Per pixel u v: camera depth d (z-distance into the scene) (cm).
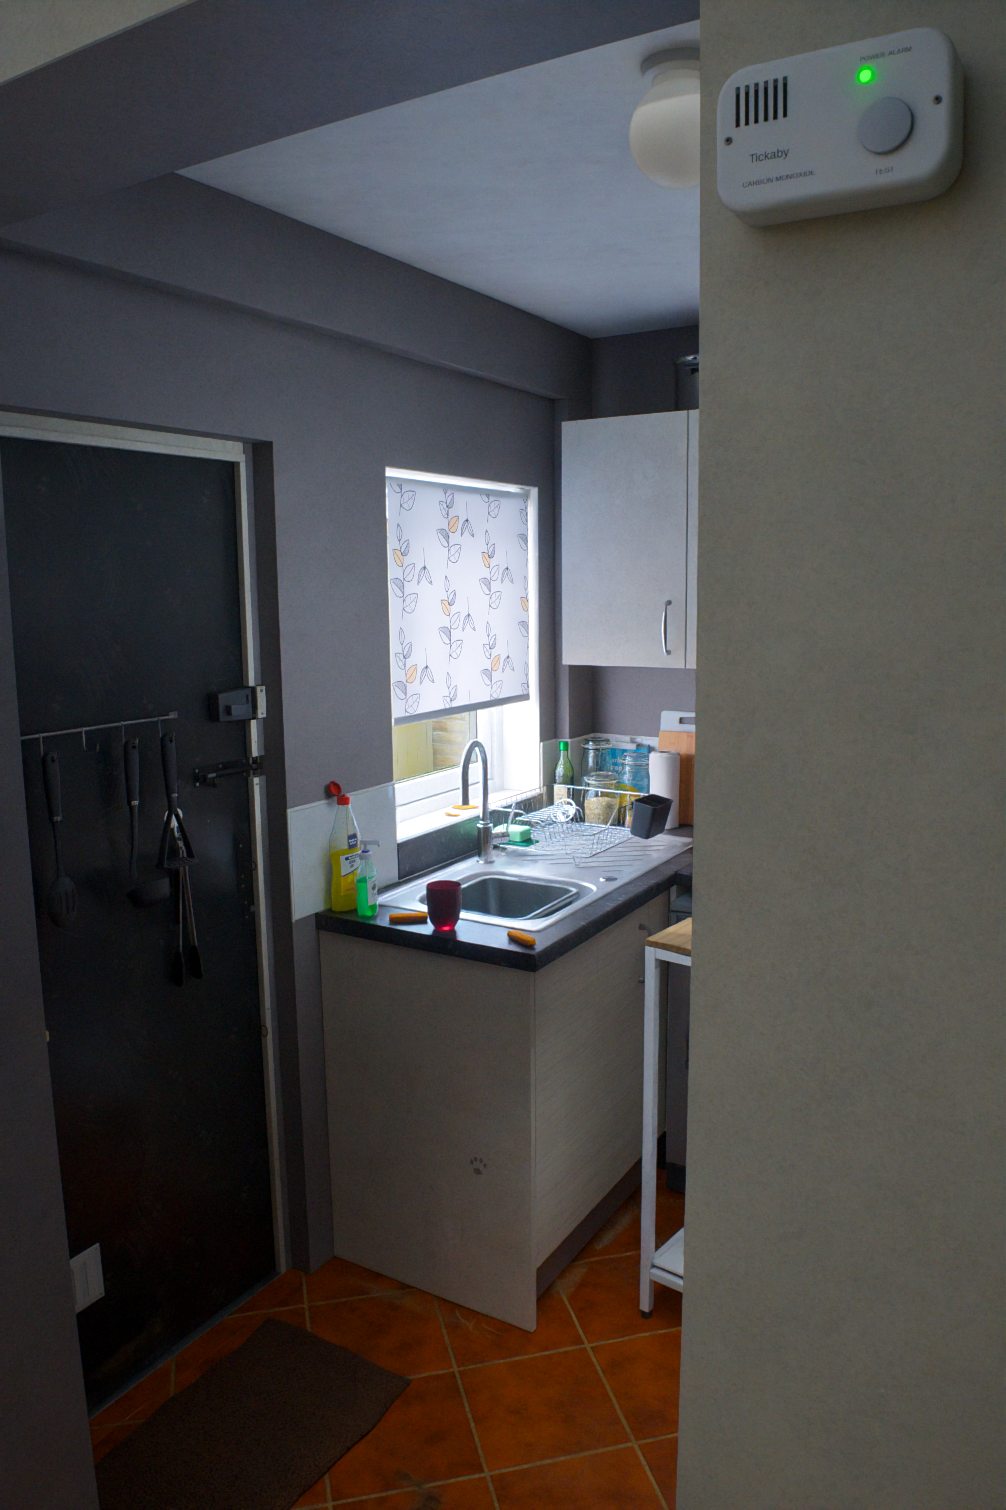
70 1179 210.5
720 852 64.2
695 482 301.9
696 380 302.8
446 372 287.1
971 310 53.2
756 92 53.8
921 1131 60.2
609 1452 207.1
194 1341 239.7
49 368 185.3
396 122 179.3
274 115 96.4
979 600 54.9
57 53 83.7
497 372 299.3
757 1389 67.8
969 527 54.7
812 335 57.3
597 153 193.9
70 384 189.2
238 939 246.9
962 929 57.6
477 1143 242.6
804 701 60.4
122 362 198.4
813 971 62.2
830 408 57.4
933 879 58.1
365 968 252.4
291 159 194.5
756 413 59.5
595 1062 260.3
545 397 332.9
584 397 344.0
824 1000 62.1
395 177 204.6
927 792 57.6
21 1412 140.4
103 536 207.4
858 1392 64.3
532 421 327.2
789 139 53.4
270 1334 240.7
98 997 214.0
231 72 87.7
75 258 182.4
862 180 51.9
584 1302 253.0
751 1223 66.5
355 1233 266.7
